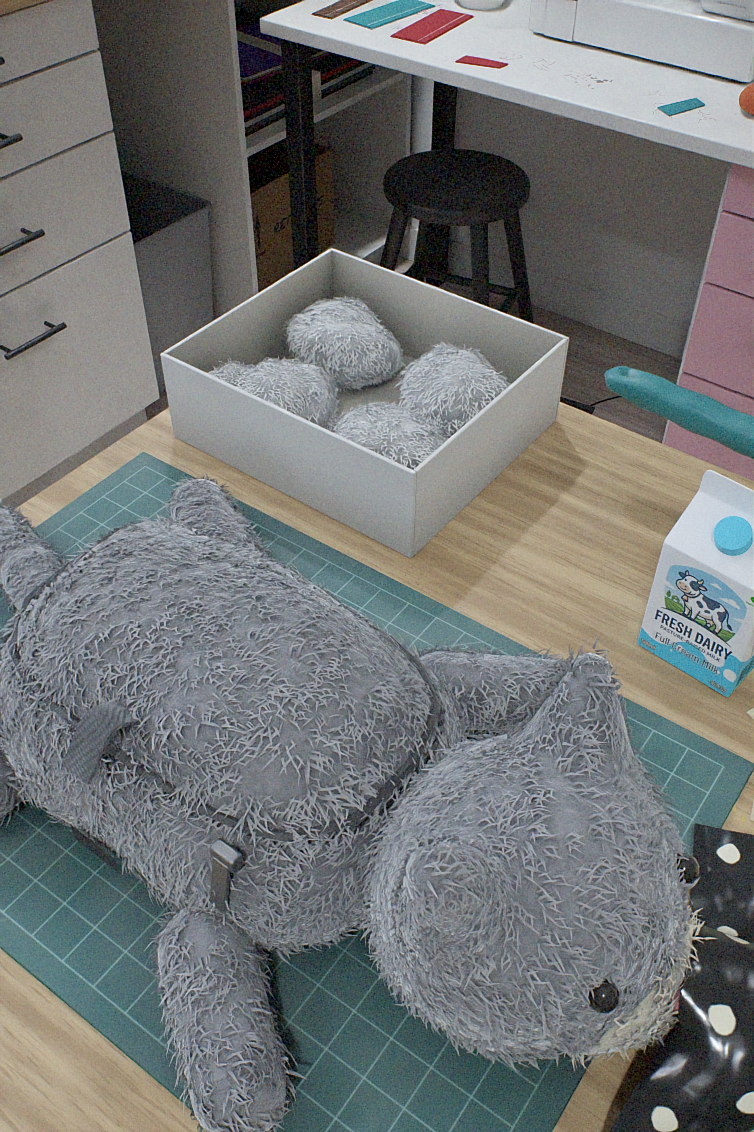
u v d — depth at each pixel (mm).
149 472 723
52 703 480
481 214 1994
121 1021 457
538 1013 382
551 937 379
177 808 450
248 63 2216
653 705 586
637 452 746
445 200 2022
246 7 2575
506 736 447
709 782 546
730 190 1565
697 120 1545
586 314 2524
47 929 487
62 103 1675
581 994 383
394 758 456
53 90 1652
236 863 427
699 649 583
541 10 1763
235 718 440
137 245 2034
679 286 2346
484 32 1811
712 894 500
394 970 408
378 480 642
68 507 697
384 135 2543
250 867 439
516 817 399
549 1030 381
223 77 1993
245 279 2284
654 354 2453
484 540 681
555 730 420
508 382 729
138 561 504
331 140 2651
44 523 686
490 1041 394
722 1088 398
